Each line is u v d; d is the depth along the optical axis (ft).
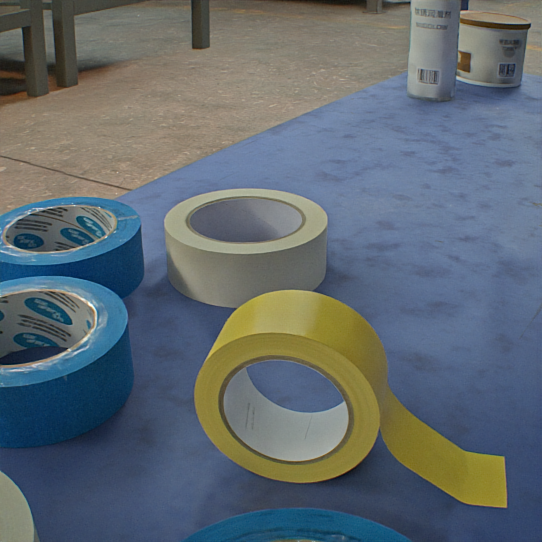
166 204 2.087
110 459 1.154
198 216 1.741
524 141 2.657
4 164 4.223
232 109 5.184
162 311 1.567
